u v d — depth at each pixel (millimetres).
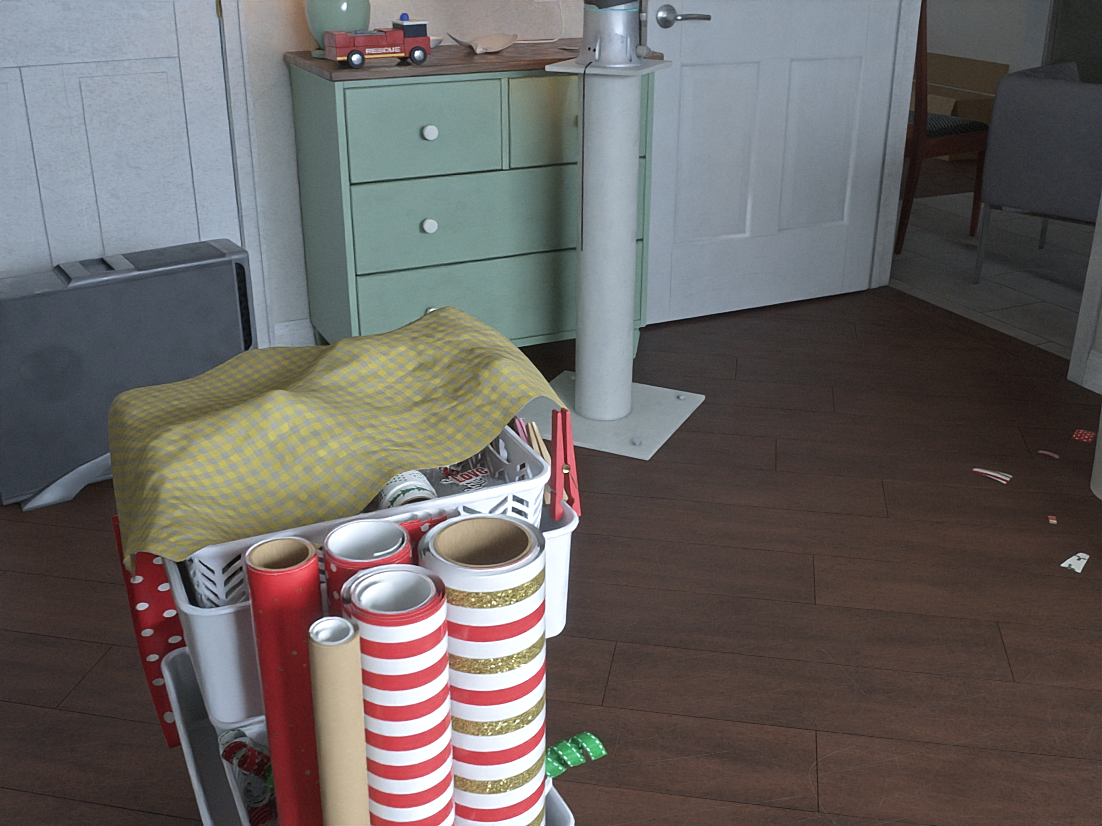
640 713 1829
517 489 785
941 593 2153
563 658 1966
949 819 1605
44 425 2425
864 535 2358
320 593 668
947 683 1897
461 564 648
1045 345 3416
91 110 2848
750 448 2745
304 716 681
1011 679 1905
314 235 3064
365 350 958
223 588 723
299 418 856
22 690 1870
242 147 3030
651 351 3356
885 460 2685
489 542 703
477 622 651
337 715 598
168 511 744
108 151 2902
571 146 2944
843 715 1822
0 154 2793
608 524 2401
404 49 2682
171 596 1155
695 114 3345
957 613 2090
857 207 3734
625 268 2721
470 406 894
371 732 633
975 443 2772
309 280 3212
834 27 3440
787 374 3190
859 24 3475
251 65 2974
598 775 1695
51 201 2884
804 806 1633
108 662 1945
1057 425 2871
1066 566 2240
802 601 2130
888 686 1891
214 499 794
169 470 798
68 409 2444
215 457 825
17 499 2445
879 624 2059
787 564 2252
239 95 2977
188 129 2966
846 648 1991
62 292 2355
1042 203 3724
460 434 878
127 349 2475
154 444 832
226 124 3004
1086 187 3610
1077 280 4046
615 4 2473
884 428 2853
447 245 2895
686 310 3586
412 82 2705
